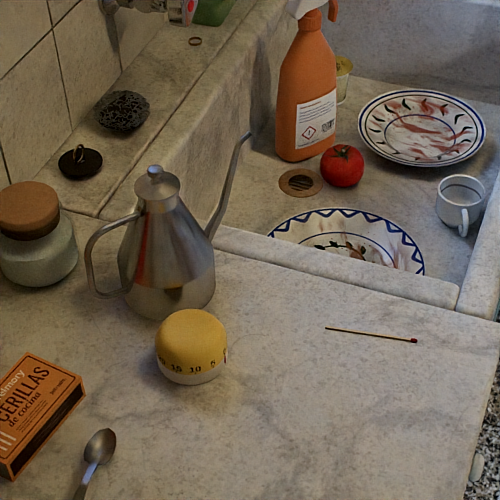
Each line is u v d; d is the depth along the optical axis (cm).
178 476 85.4
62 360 94.8
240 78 134.8
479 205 131.3
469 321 98.5
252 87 141.1
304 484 84.8
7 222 94.9
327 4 154.4
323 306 100.0
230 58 133.2
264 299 100.7
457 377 93.3
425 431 88.8
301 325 98.1
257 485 84.7
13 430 85.2
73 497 82.6
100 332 97.4
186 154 122.1
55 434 88.6
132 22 129.0
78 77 118.6
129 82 129.0
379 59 158.3
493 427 200.0
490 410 203.1
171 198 90.3
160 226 91.9
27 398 87.7
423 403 91.1
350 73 162.3
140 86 128.4
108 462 86.4
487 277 103.0
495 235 107.7
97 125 122.2
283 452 87.2
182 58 133.2
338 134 150.9
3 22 100.1
